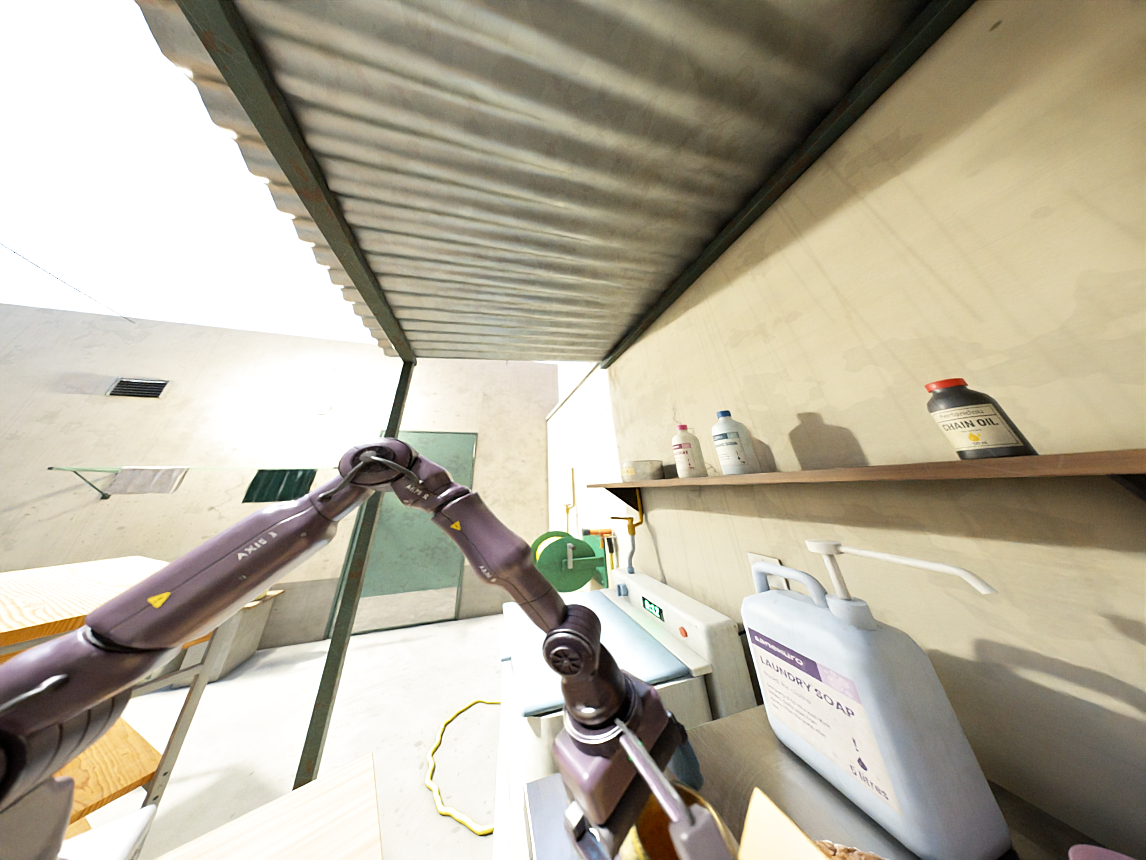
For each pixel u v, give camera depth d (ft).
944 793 0.857
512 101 1.518
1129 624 0.887
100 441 6.545
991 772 1.096
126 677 0.606
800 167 1.953
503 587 0.845
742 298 2.412
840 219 1.751
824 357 1.773
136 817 0.744
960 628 1.193
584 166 1.876
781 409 2.008
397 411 3.663
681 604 2.345
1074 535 0.980
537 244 2.461
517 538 0.916
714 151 1.898
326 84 1.383
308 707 4.265
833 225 1.786
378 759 3.401
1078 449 0.986
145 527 6.168
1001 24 1.222
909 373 1.404
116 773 2.098
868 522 1.505
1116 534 0.916
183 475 5.967
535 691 1.653
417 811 2.836
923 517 1.319
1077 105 1.041
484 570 0.834
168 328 7.931
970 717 1.151
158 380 7.355
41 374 6.746
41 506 5.868
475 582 7.470
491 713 4.060
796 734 1.163
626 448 4.206
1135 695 0.871
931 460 1.310
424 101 1.501
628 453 4.133
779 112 1.740
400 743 3.611
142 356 7.477
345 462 0.898
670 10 1.277
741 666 1.918
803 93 1.649
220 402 7.541
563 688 0.746
